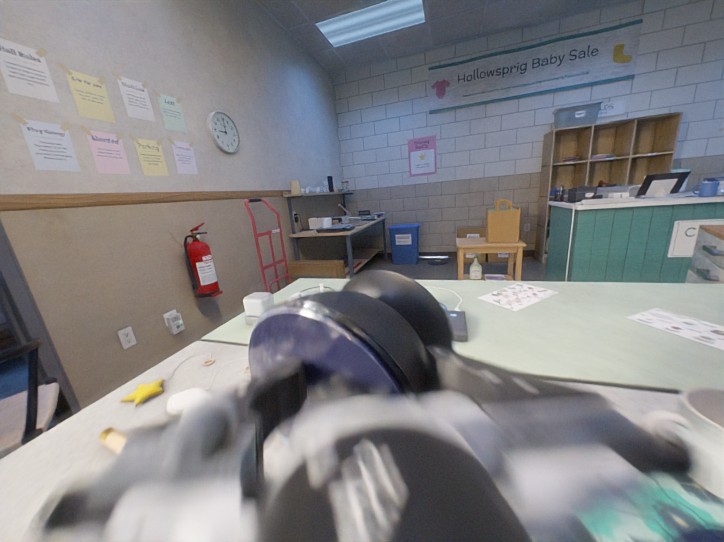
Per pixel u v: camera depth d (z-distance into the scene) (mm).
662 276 1980
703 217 1826
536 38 3390
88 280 1370
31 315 1175
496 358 605
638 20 3073
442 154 4059
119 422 516
